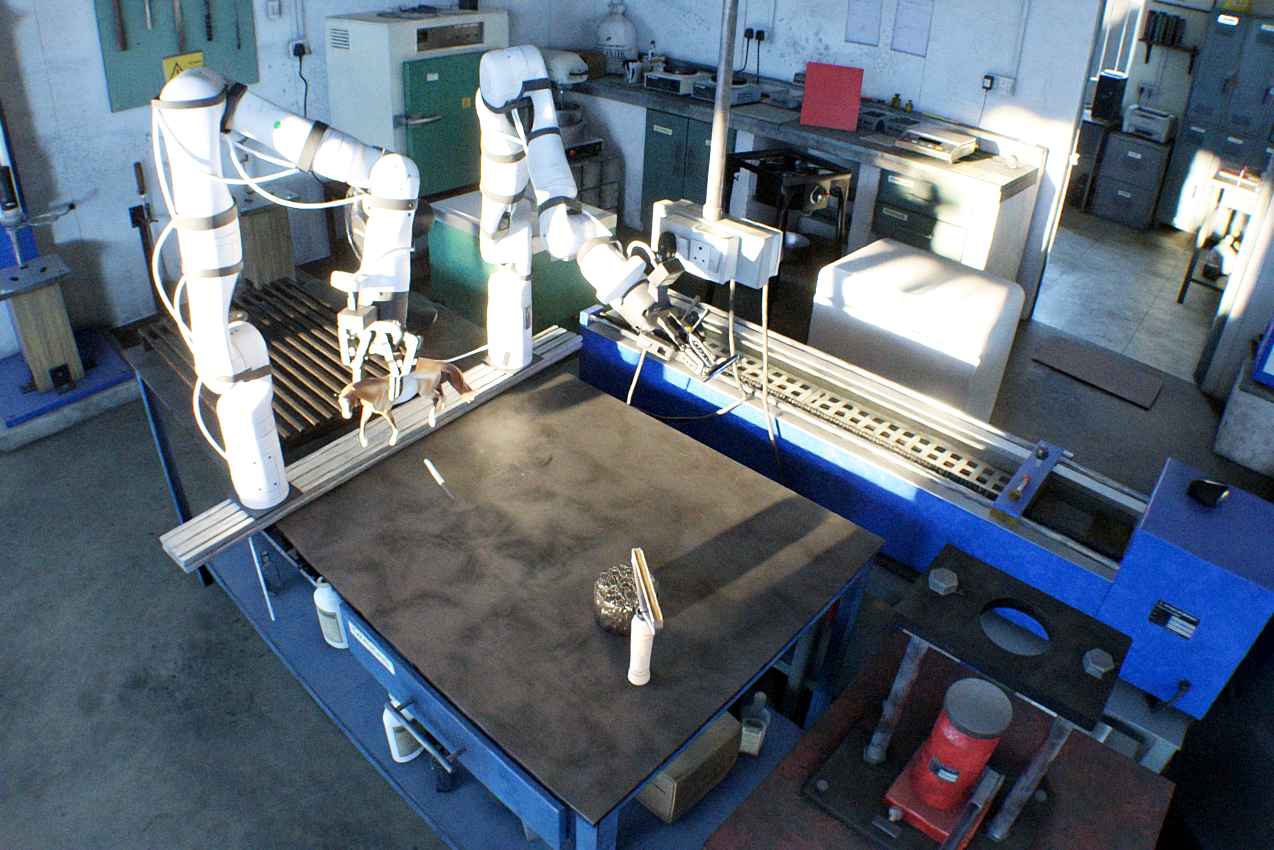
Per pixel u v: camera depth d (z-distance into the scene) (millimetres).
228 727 1911
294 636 1931
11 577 2261
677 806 1537
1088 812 1154
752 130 4187
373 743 1690
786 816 1170
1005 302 2244
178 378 1824
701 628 1267
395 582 1317
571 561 1385
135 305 3671
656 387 1995
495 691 1143
